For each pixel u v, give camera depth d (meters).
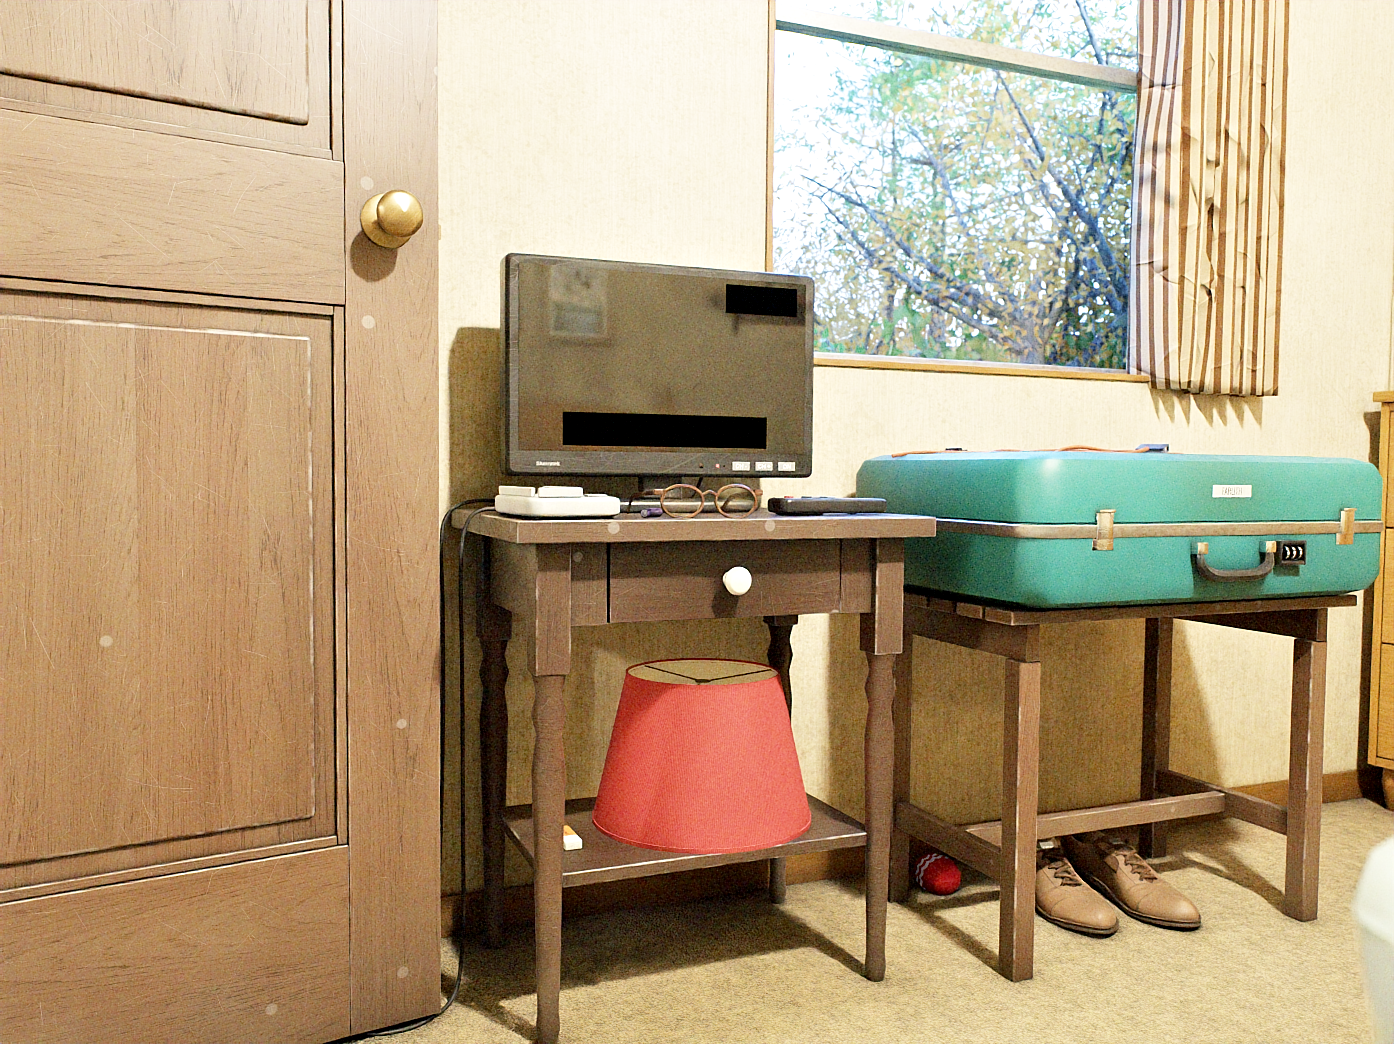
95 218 1.131
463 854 1.431
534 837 1.306
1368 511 1.613
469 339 1.598
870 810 1.480
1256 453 2.210
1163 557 1.465
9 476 1.105
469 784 1.630
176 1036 1.209
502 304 1.492
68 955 1.149
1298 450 2.254
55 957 1.142
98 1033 1.167
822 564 1.427
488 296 1.606
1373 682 2.288
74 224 1.121
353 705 1.296
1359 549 1.610
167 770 1.195
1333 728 2.334
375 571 1.302
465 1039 1.332
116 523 1.158
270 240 1.223
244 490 1.224
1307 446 2.264
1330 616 2.314
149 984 1.192
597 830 1.485
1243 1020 1.395
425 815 1.349
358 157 1.270
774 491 1.800
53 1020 1.144
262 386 1.229
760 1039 1.338
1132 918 1.714
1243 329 2.088
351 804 1.300
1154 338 2.060
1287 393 2.235
